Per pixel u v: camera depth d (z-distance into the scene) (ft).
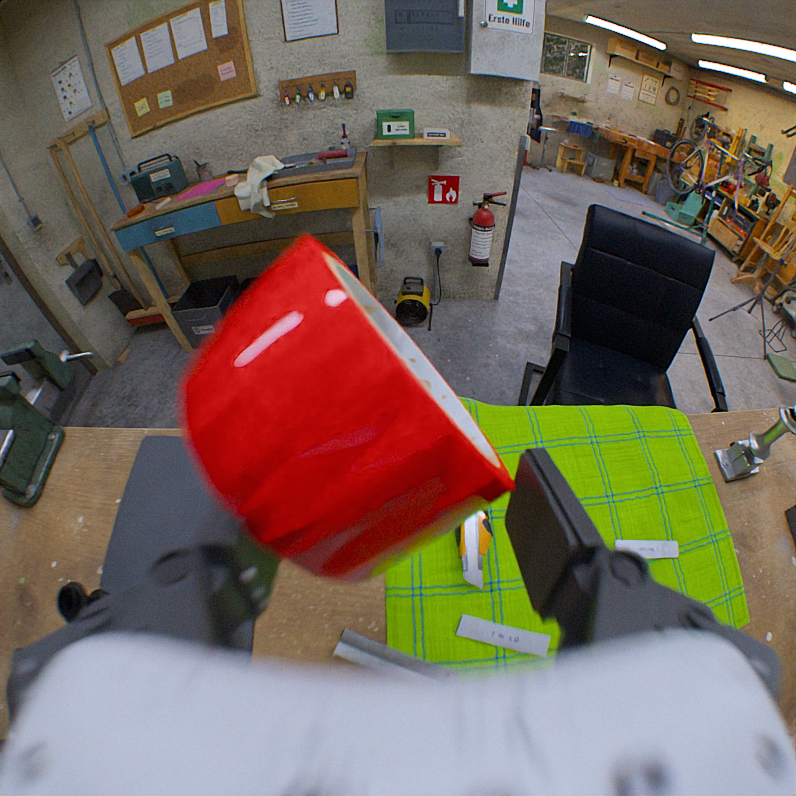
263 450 0.205
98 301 5.224
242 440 0.209
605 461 1.168
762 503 0.960
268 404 0.203
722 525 0.940
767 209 6.669
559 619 0.205
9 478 0.932
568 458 1.184
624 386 3.176
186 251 5.290
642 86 9.317
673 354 3.310
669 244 2.701
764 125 5.500
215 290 5.962
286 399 0.200
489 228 4.867
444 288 6.317
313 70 3.089
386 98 3.506
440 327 6.012
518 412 1.324
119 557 0.946
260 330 0.215
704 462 1.118
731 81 5.851
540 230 8.638
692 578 0.845
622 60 8.539
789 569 0.745
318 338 0.195
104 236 4.260
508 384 5.184
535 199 10.339
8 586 0.768
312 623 0.882
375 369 0.188
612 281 3.180
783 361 5.354
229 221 3.815
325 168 3.476
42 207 3.248
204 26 2.206
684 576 0.854
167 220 3.633
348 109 3.620
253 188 3.364
